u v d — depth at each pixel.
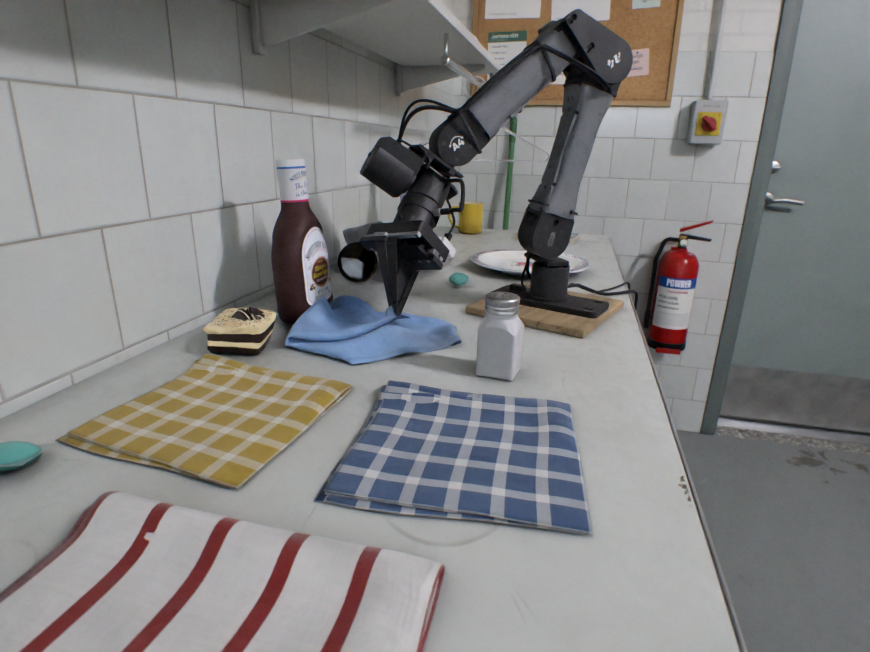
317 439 0.471
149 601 0.289
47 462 0.425
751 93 1.806
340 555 0.314
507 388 0.579
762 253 2.117
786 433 2.240
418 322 0.777
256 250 0.891
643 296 2.127
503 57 1.972
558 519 0.365
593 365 0.646
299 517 0.370
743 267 1.984
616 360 0.663
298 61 0.953
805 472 1.960
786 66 1.748
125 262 0.626
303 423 0.489
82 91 0.544
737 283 2.008
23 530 0.347
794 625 1.304
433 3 0.827
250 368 0.591
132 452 0.433
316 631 0.274
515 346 0.583
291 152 0.965
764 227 2.085
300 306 0.746
